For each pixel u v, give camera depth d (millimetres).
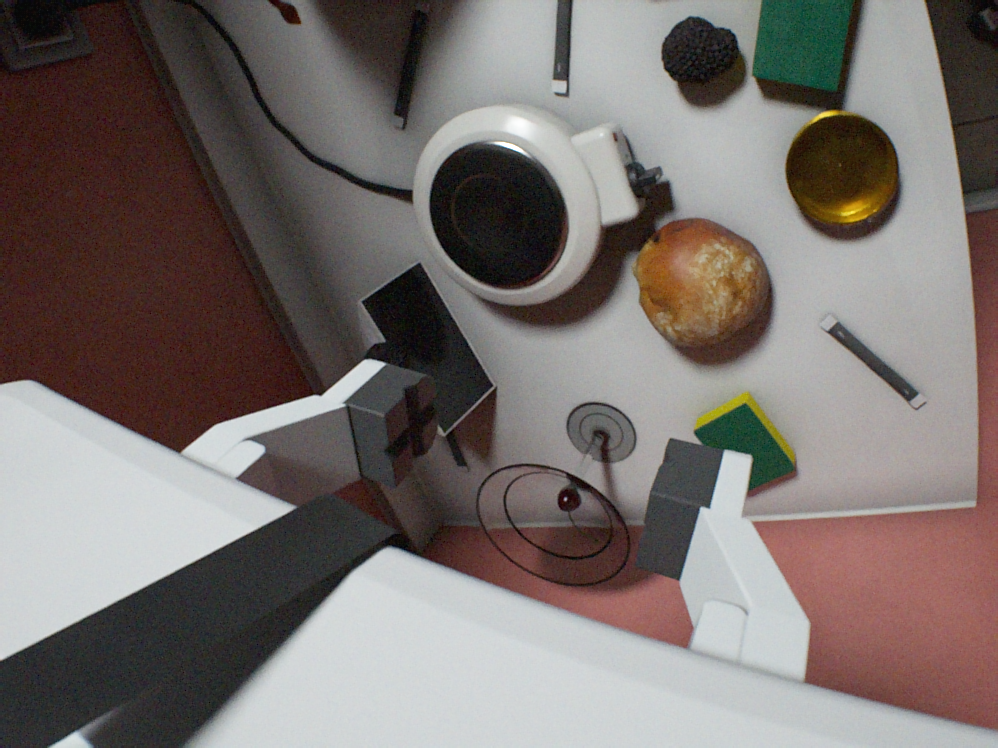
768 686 54
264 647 58
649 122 430
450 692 54
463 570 683
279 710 52
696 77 373
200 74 555
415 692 54
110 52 489
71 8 428
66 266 448
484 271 484
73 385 445
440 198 467
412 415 119
